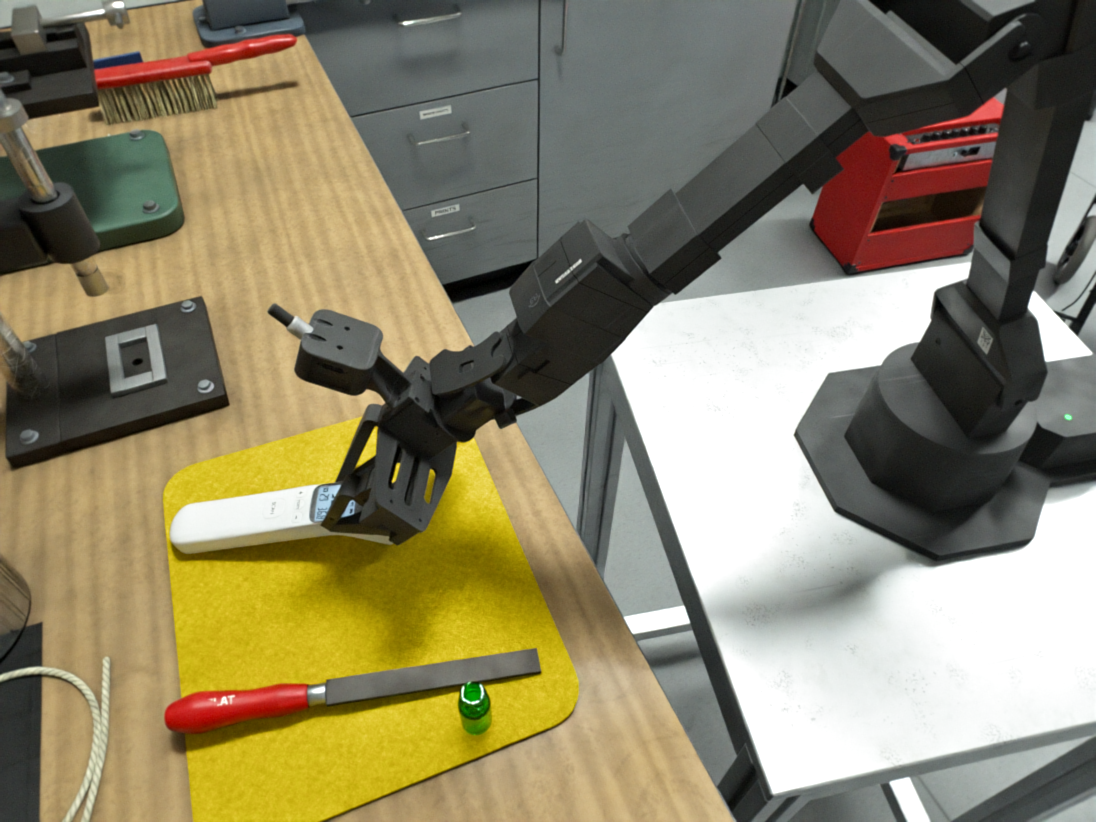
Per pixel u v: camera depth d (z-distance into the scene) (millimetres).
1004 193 475
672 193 443
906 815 1189
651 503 704
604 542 1105
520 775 512
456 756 516
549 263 445
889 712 541
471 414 515
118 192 898
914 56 358
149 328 756
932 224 2187
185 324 770
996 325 533
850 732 531
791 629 580
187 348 748
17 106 545
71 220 601
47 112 762
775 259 2300
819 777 512
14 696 542
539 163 1909
